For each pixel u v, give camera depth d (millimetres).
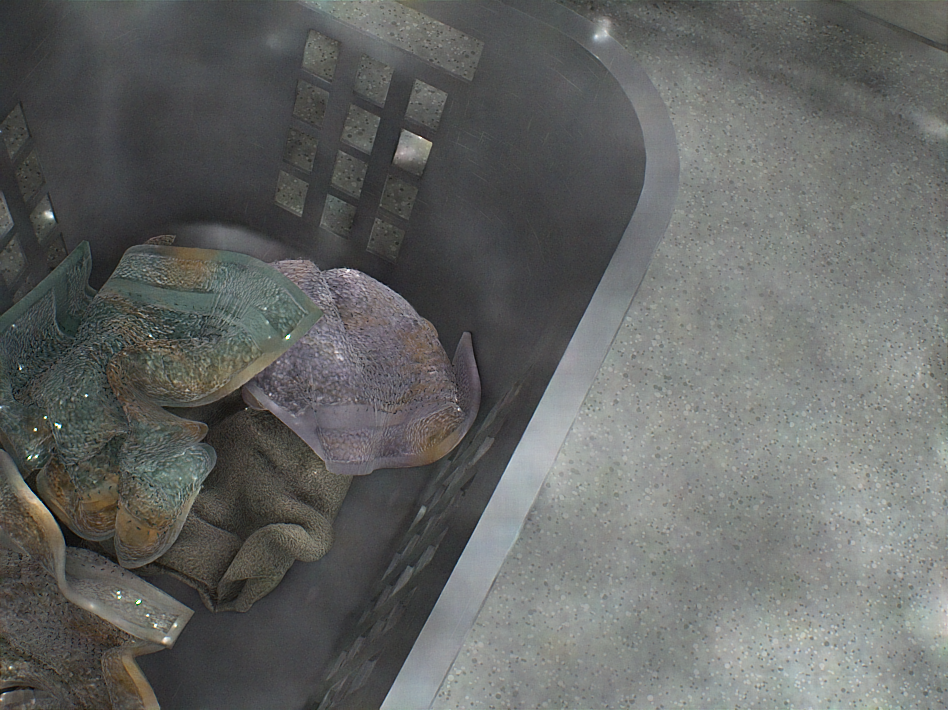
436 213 903
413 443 862
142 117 907
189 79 899
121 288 883
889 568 919
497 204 867
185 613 810
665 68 1123
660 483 933
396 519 893
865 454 963
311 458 856
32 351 892
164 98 905
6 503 792
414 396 869
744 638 881
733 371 986
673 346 990
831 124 1116
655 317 1001
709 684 862
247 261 862
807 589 904
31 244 863
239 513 855
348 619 853
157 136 924
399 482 906
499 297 889
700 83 1120
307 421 844
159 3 852
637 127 746
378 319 859
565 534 906
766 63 1135
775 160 1089
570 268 798
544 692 848
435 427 850
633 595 889
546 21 774
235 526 854
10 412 820
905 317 1028
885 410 984
